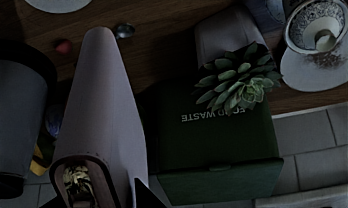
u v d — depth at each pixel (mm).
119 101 161
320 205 434
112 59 176
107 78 153
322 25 241
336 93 425
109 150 115
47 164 794
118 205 115
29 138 484
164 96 506
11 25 477
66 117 133
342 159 411
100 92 140
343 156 411
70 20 449
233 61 338
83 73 159
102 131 118
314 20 244
